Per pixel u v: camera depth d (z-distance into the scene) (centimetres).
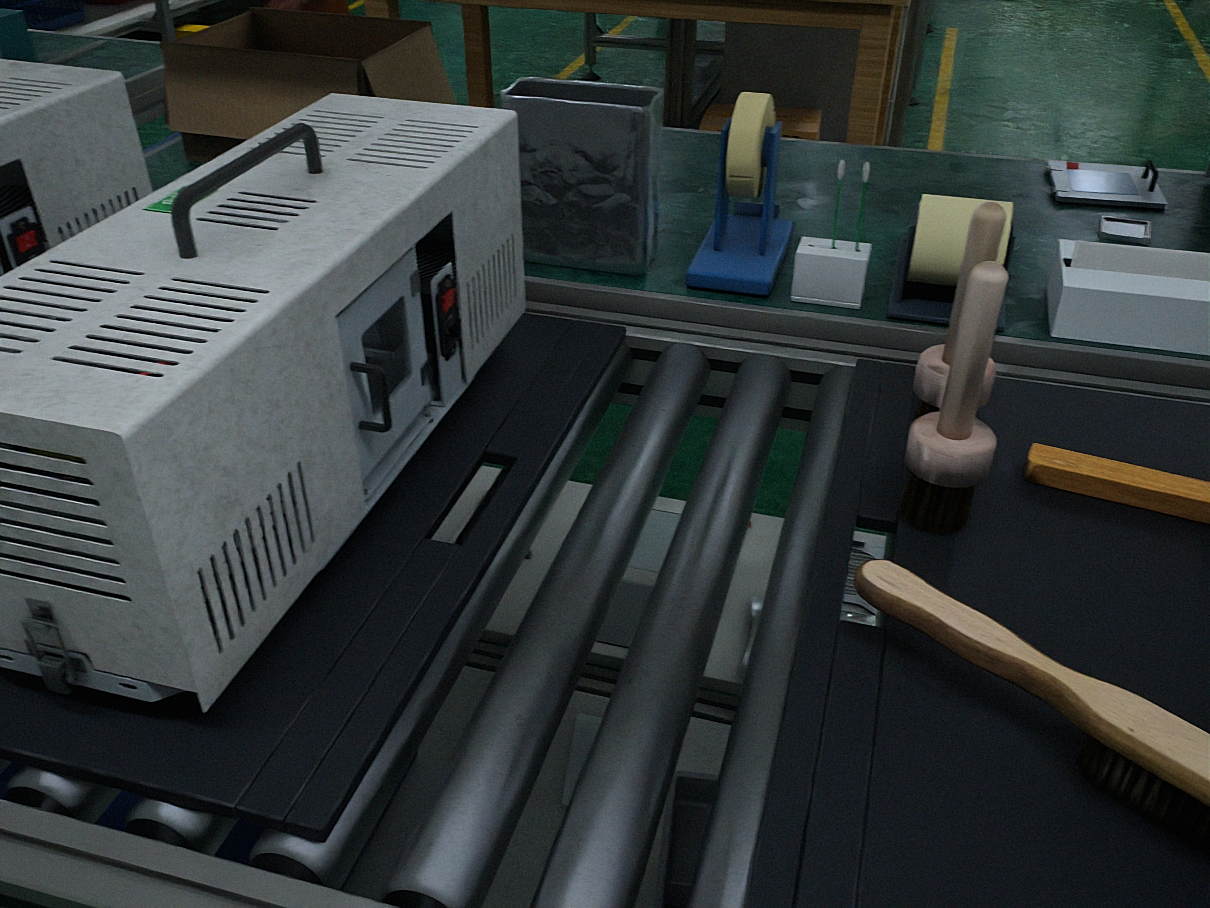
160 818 56.6
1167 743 52.4
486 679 132.0
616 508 78.5
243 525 58.4
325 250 64.3
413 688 62.9
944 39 496.2
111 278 61.1
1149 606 67.9
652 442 85.9
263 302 58.6
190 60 128.9
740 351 99.3
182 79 130.0
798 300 103.7
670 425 88.8
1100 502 76.8
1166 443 83.0
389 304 72.1
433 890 53.0
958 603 60.3
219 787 56.4
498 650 143.7
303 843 55.2
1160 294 93.5
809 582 71.6
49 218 90.8
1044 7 547.0
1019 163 135.7
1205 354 94.8
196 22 523.2
